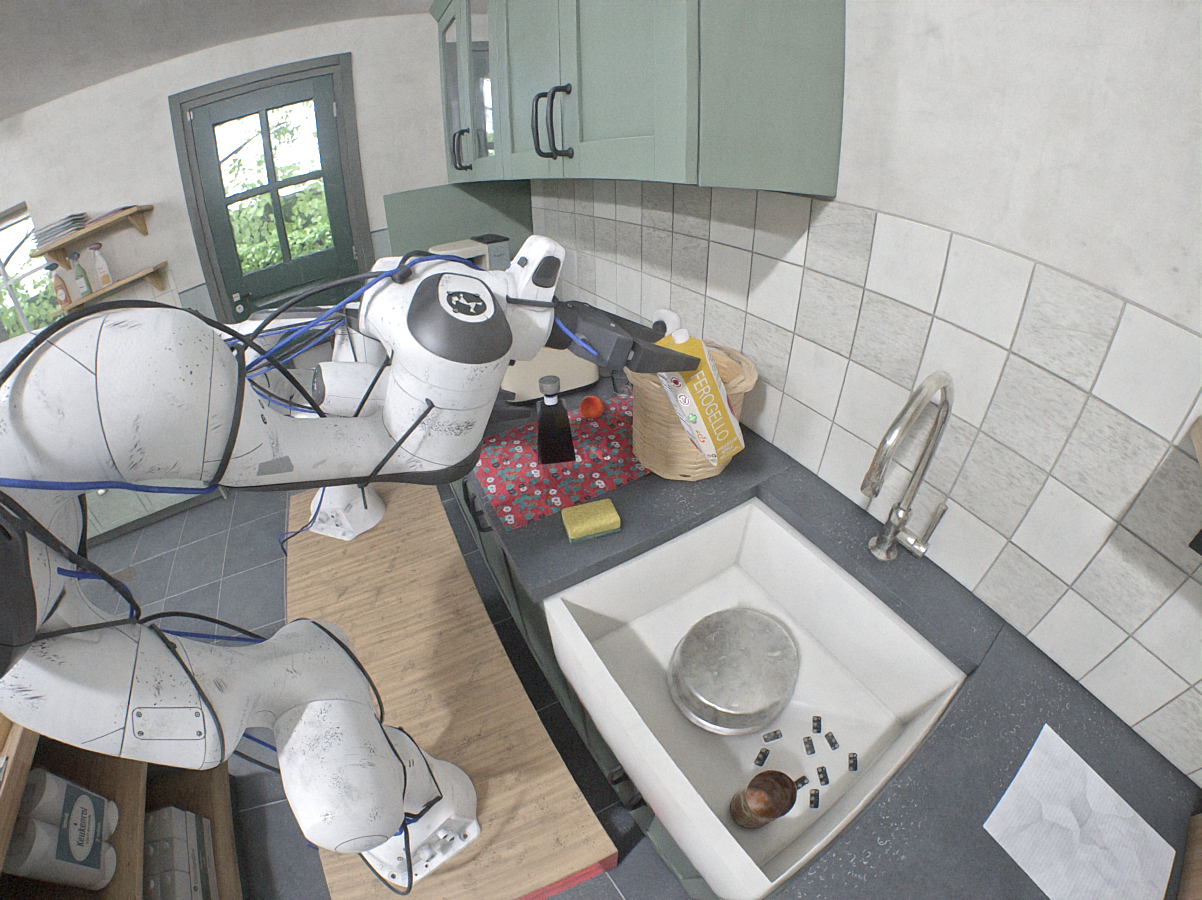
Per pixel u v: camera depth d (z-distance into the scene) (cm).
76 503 18.3
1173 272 22.6
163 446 17.8
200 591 156.8
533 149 81.8
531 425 104.8
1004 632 51.3
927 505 64.9
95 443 14.2
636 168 55.7
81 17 53.5
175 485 189.5
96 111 104.5
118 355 14.7
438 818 43.3
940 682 53.2
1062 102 26.3
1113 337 31.6
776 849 47.5
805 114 51.2
